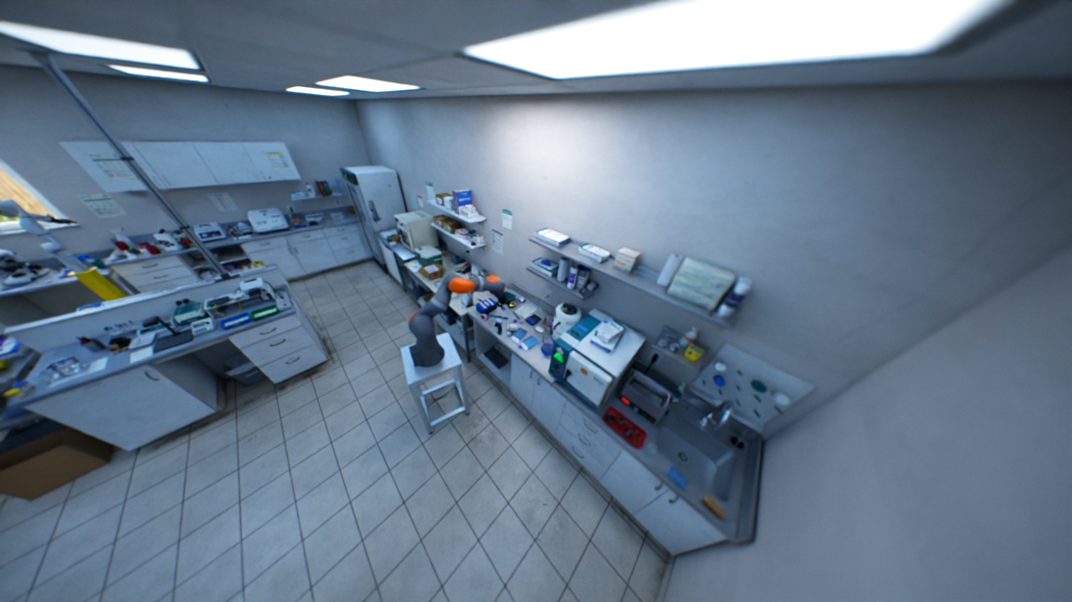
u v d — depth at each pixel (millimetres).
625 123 1352
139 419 1902
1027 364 630
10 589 1438
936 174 784
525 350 2064
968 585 518
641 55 720
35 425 1956
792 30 494
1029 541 483
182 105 2983
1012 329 699
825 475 975
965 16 401
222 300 2161
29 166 2527
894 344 984
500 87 1468
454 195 2556
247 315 2206
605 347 1578
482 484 1990
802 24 466
